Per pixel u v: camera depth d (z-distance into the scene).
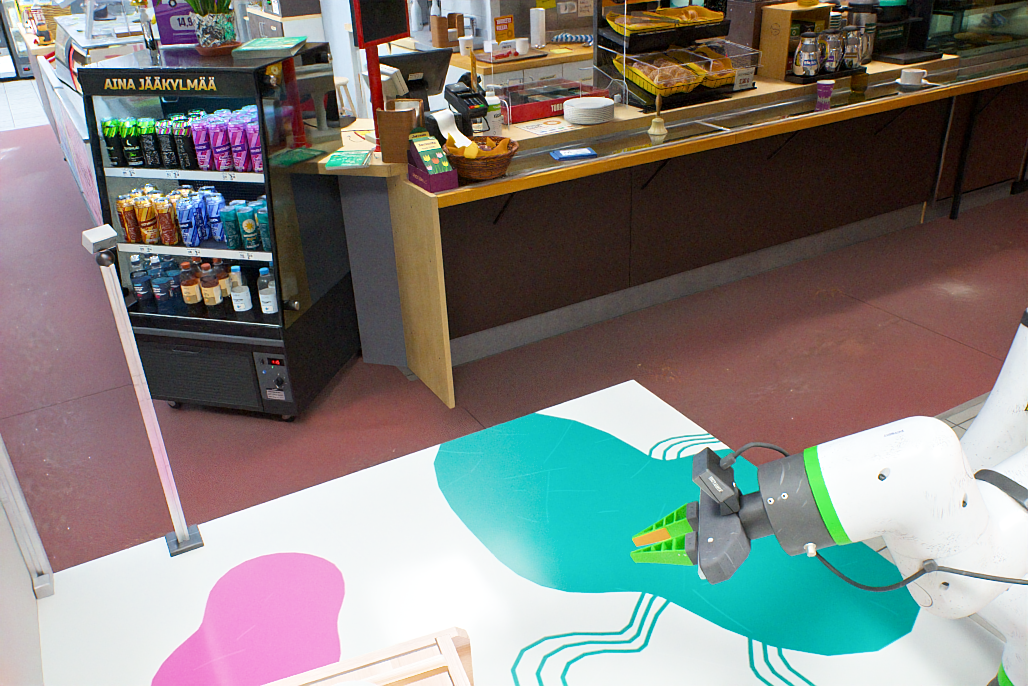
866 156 4.440
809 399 3.313
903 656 1.300
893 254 4.542
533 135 3.402
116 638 1.401
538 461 1.786
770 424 3.172
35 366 3.831
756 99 3.885
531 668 1.311
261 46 2.976
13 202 6.051
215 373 3.231
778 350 3.669
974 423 1.202
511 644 1.354
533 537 1.577
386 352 3.674
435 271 3.113
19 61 10.391
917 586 0.897
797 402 3.297
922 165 4.700
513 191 3.121
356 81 6.996
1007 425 1.151
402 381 3.571
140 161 3.048
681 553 0.934
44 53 6.313
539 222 3.574
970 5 4.540
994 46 4.687
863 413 3.210
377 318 3.606
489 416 3.303
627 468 1.751
